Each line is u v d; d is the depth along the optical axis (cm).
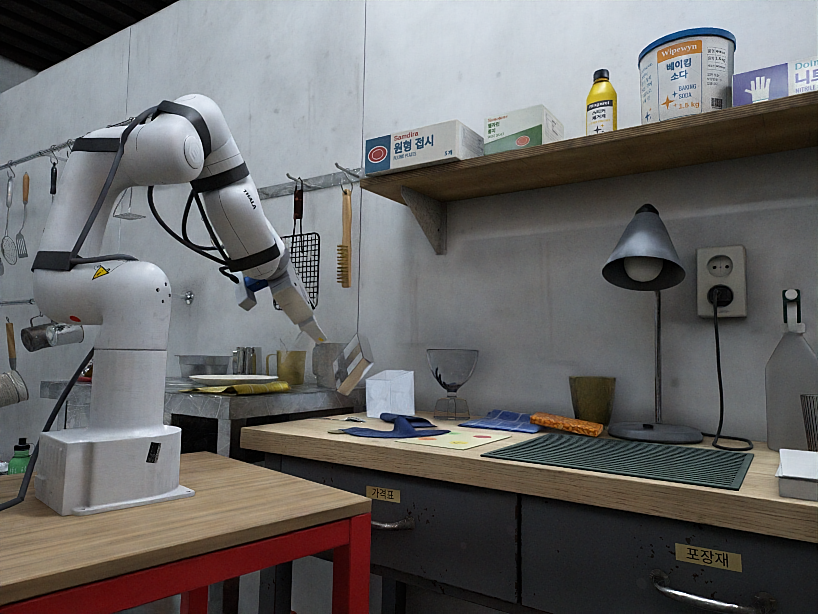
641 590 66.2
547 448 83.1
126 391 66.9
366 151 121.9
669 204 108.7
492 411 118.7
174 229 195.4
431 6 142.8
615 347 112.1
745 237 101.4
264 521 59.5
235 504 65.8
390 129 147.0
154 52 209.9
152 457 66.2
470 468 76.0
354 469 90.4
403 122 144.9
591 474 67.4
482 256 129.7
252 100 177.9
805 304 95.9
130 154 74.8
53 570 46.0
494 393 125.5
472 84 134.6
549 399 118.6
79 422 136.6
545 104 124.1
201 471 83.0
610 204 114.7
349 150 154.3
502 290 126.3
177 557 52.6
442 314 134.4
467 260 131.8
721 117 86.8
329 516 64.9
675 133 91.8
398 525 81.9
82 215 75.5
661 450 83.5
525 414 115.0
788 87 85.4
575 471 68.9
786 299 85.9
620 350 111.6
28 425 241.3
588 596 69.4
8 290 261.2
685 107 92.1
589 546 69.8
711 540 62.8
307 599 150.6
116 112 221.5
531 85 126.2
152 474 66.2
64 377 228.2
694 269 105.5
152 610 156.7
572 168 109.7
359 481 89.7
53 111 250.0
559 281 119.3
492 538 76.7
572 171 111.5
